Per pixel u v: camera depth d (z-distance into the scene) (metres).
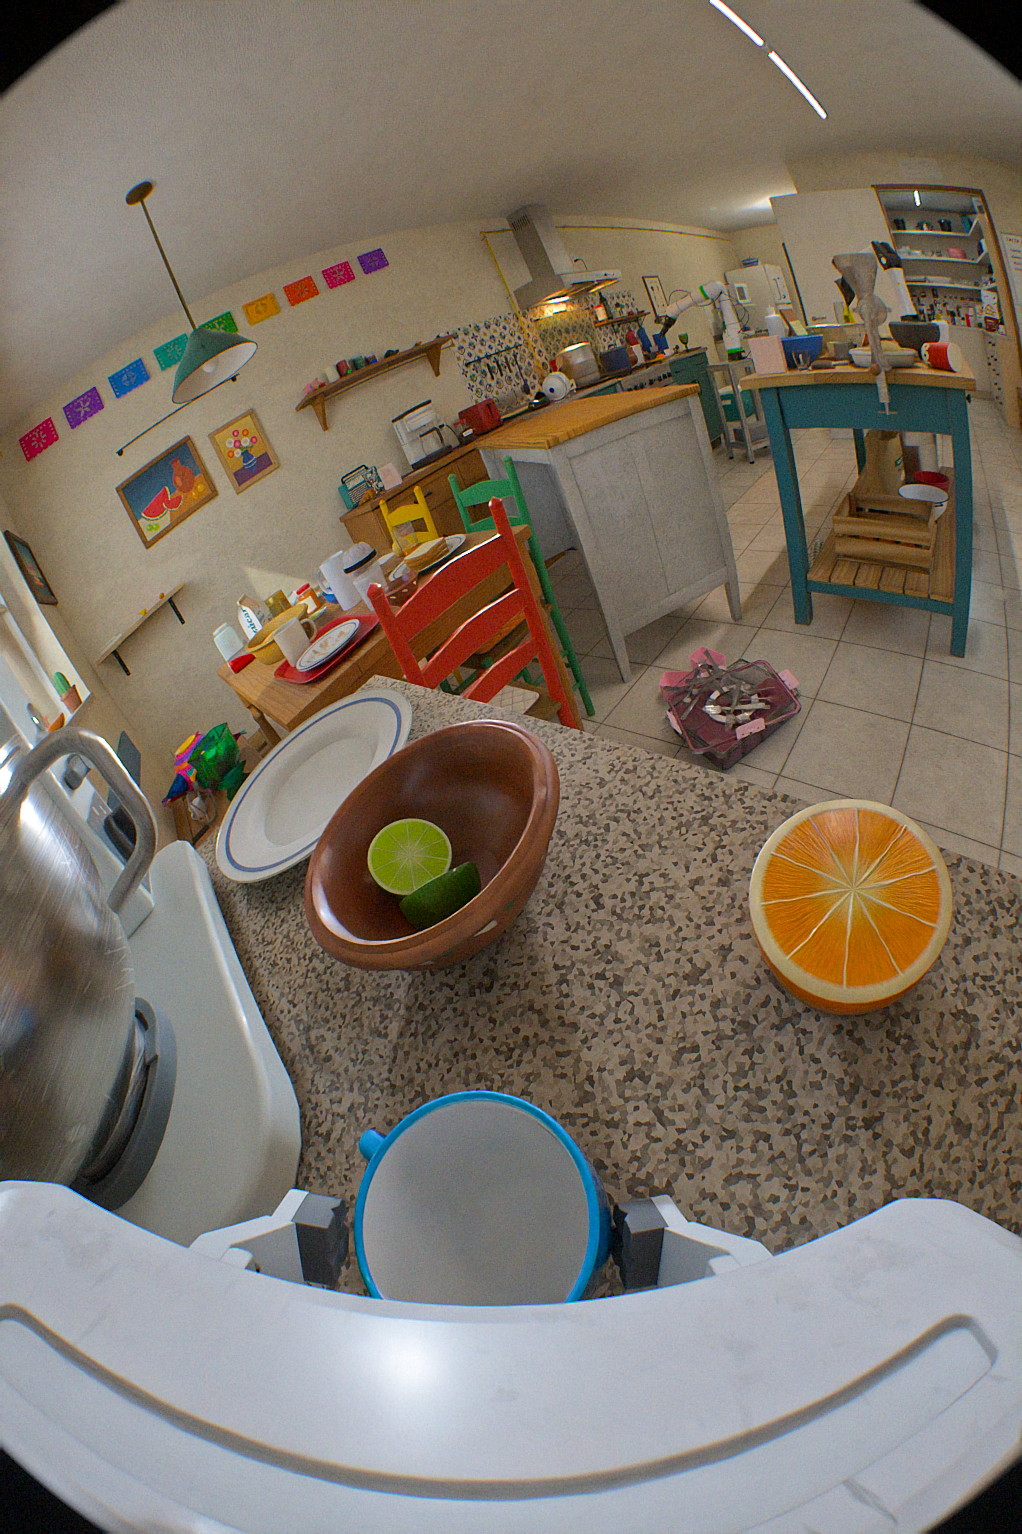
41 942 0.120
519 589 1.035
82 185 0.369
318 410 2.269
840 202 1.769
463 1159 0.133
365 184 1.415
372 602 0.814
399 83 0.726
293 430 2.263
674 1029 0.167
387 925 0.236
